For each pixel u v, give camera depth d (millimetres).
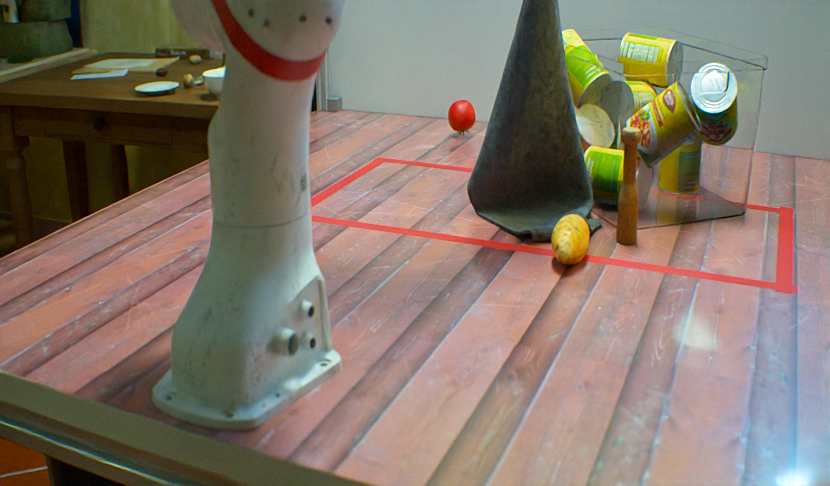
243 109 867
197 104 2168
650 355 985
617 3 1844
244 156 887
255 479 834
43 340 1039
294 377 931
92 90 2393
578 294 1143
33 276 1227
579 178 1403
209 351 873
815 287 1147
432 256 1273
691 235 1337
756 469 776
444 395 915
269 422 871
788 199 1497
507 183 1406
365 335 1045
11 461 2272
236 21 824
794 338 1012
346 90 2168
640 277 1190
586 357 985
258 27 810
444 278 1199
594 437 836
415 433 850
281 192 908
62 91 2404
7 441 2362
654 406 884
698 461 793
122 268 1250
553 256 1266
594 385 927
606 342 1017
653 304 1110
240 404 875
